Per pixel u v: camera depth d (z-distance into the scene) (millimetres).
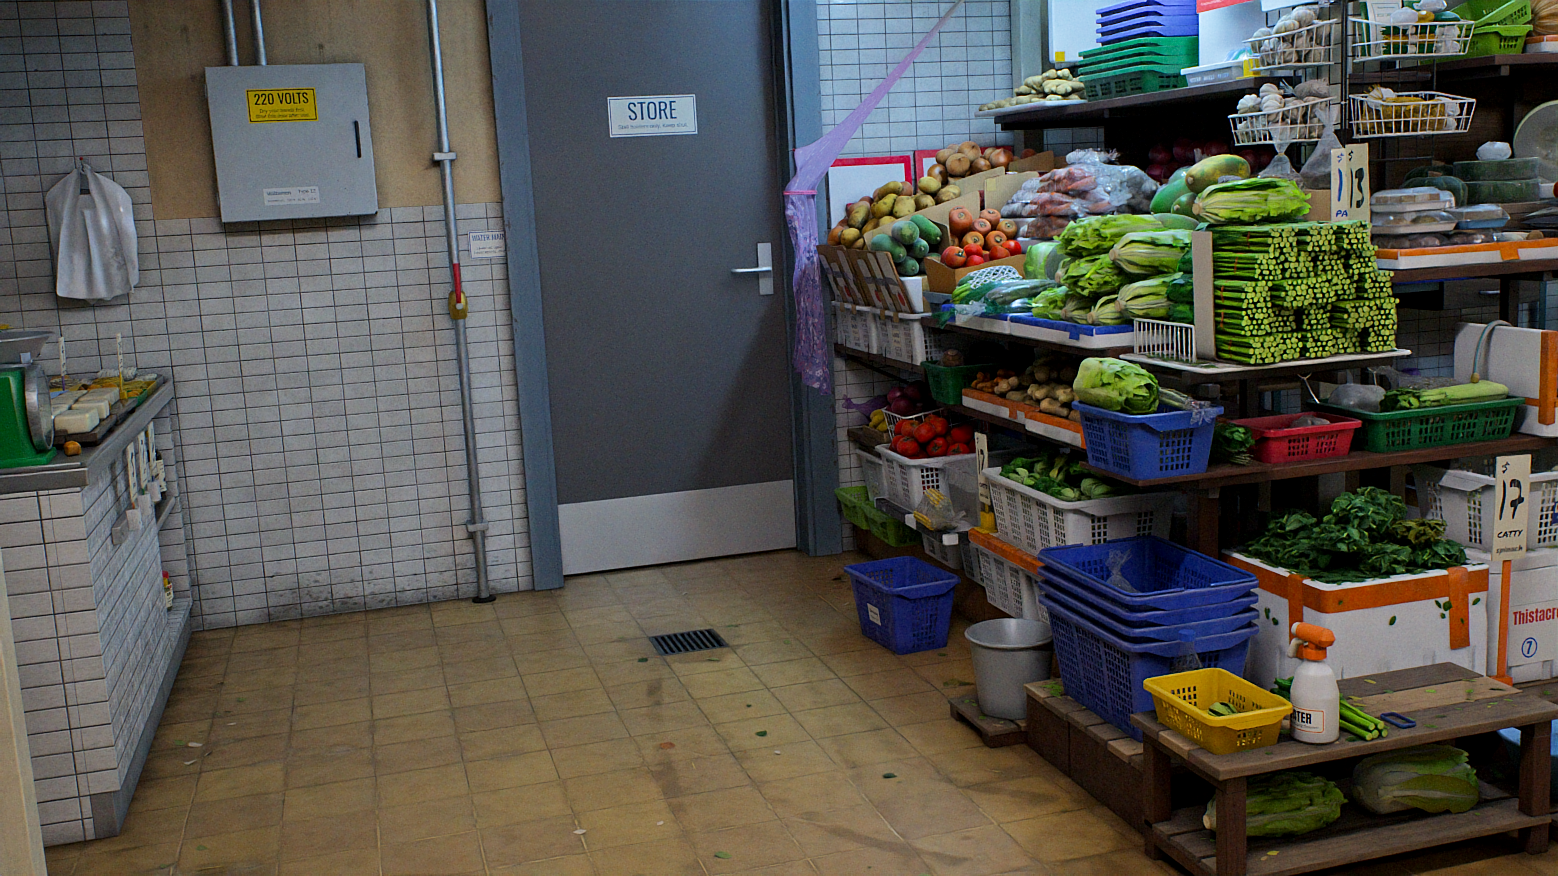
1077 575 3082
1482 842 2799
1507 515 3028
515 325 4846
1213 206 3097
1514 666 3185
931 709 3666
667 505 5215
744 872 2839
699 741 3535
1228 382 4149
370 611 4851
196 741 3720
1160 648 2908
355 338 4736
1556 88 4201
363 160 4552
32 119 4387
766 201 5162
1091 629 3045
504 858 2957
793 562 5194
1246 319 2928
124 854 3072
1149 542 3340
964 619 4407
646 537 5210
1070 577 3148
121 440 3503
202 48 4490
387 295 4745
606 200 5004
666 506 5214
